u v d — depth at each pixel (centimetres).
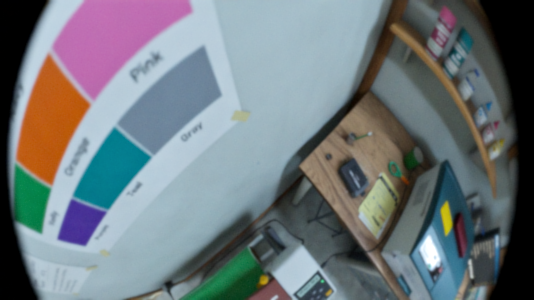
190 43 13.9
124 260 29.4
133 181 19.5
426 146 57.8
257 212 117.5
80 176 10.8
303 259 44.4
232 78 21.9
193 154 27.0
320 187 61.8
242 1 14.0
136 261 35.0
